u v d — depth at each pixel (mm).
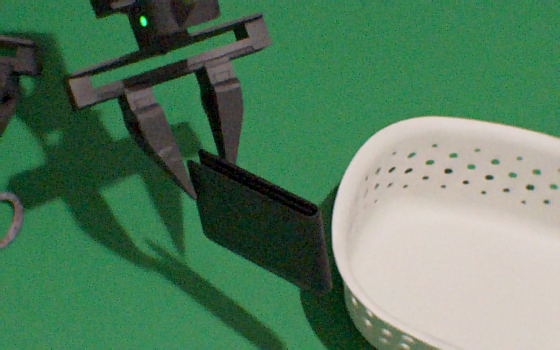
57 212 1218
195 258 1211
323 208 1256
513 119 1337
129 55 1034
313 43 1356
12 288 1174
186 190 1070
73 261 1195
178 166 1058
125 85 1046
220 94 1056
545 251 1258
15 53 1304
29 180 1232
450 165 1229
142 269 1199
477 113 1335
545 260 1252
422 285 1222
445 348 1082
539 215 1255
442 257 1240
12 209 1214
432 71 1356
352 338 1189
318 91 1325
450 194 1254
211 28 1051
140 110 1042
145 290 1188
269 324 1186
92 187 1236
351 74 1341
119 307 1177
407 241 1245
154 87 1303
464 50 1375
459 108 1336
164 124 1046
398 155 1207
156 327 1171
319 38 1360
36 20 1327
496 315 1216
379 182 1215
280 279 1211
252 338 1177
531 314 1221
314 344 1182
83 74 1039
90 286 1184
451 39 1380
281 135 1293
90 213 1222
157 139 1047
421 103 1333
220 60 1066
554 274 1246
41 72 1203
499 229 1263
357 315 1154
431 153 1218
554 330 1215
